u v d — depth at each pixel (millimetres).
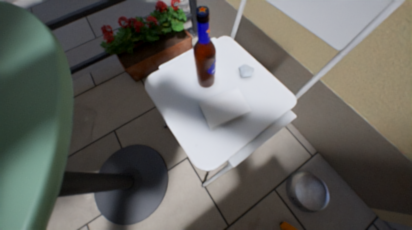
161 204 757
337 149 715
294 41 620
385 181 587
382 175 585
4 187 116
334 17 314
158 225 722
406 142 466
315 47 560
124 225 723
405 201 555
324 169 806
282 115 439
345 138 646
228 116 405
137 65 939
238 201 756
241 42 907
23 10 208
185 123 432
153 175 791
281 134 889
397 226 657
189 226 718
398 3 239
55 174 128
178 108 451
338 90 571
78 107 987
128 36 829
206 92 471
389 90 438
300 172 777
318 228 702
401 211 589
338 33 321
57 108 144
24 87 154
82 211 749
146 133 907
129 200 742
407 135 454
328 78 580
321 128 733
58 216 740
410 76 384
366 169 634
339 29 317
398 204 586
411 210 552
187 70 506
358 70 480
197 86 480
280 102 452
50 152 127
